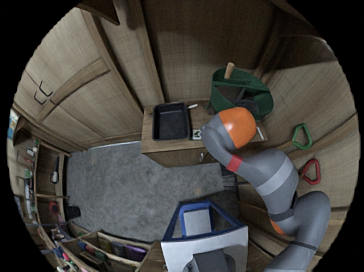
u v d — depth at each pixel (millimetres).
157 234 1034
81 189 1209
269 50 281
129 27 217
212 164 1305
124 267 461
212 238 306
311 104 223
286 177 162
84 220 1022
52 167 1030
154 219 1104
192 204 1027
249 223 794
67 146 1175
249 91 505
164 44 346
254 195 824
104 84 483
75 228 839
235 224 373
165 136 628
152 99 714
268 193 192
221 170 1268
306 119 280
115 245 800
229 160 250
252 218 798
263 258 348
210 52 400
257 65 408
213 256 244
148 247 859
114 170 1317
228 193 1177
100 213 1099
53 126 604
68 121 661
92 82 430
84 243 493
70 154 1383
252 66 447
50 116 460
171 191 1218
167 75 535
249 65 445
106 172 1309
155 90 594
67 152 1379
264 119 653
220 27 255
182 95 712
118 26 191
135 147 1417
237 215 1073
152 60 395
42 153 772
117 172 1307
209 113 661
